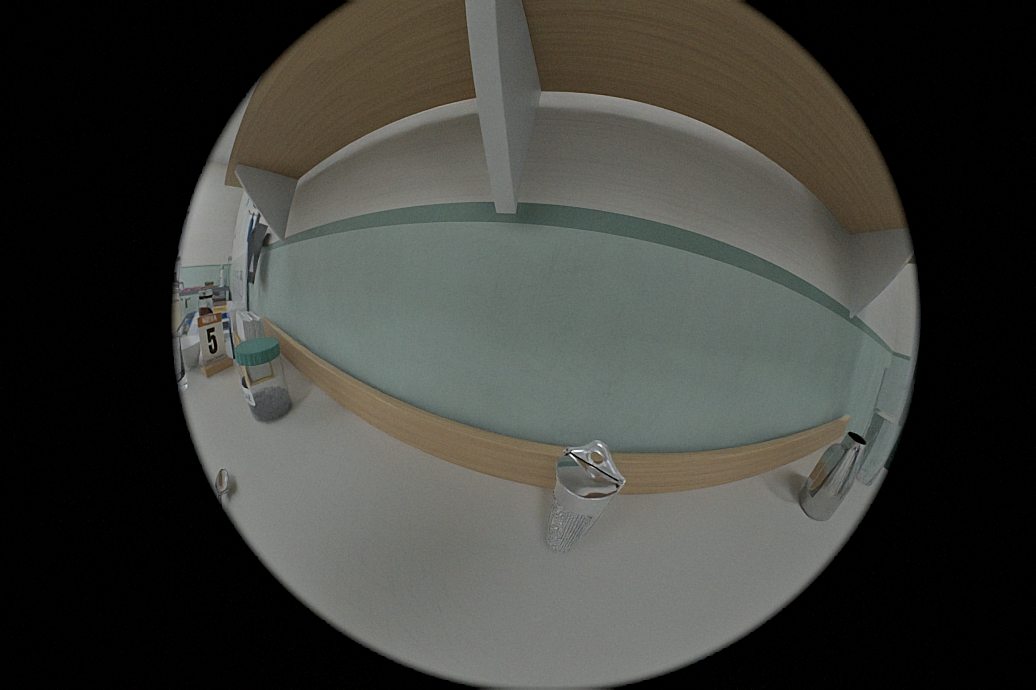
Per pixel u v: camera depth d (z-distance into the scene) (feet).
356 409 0.733
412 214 0.709
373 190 0.720
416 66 0.299
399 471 0.557
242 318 0.393
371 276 0.769
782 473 0.474
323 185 0.764
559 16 0.170
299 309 0.907
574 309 0.686
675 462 0.581
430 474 0.600
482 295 0.716
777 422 0.626
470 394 0.772
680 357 0.663
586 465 0.376
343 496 0.333
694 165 0.560
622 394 0.703
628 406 0.706
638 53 0.259
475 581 0.250
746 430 0.656
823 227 0.445
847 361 0.475
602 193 0.626
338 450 0.501
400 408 0.688
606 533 0.452
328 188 0.759
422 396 0.807
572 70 0.390
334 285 0.815
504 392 0.753
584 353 0.701
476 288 0.715
